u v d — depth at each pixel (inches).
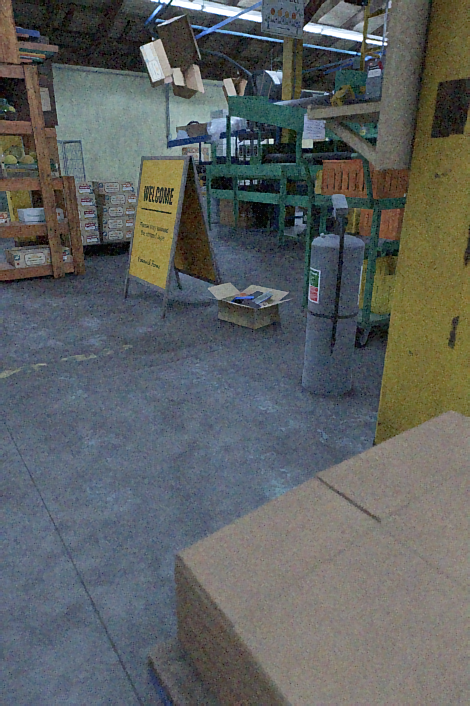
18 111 144.07
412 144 44.06
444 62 39.77
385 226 157.66
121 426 66.96
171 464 58.50
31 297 131.17
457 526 27.71
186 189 112.07
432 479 31.79
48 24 276.42
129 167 359.70
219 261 178.17
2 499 52.59
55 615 39.15
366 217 163.24
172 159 108.93
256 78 316.44
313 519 28.57
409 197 44.98
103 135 342.24
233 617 23.03
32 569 43.56
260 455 60.24
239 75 388.84
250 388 78.08
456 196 41.28
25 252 146.60
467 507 29.22
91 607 39.82
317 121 180.28
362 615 22.73
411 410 50.04
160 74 289.48
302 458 59.61
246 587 24.53
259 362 88.20
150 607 39.79
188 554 26.75
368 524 27.93
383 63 146.29
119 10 273.51
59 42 308.83
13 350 94.21
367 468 33.00
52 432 65.55
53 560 44.52
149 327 107.11
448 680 19.89
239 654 22.18
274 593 24.10
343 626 22.29
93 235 180.96
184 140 286.39
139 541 46.67
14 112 135.17
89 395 75.91
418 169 43.64
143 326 107.77
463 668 20.29
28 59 137.85
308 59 380.02
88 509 51.00
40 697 33.23
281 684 20.12
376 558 25.69
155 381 80.68
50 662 35.51
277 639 21.90
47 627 38.15
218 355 91.46
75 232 152.18
